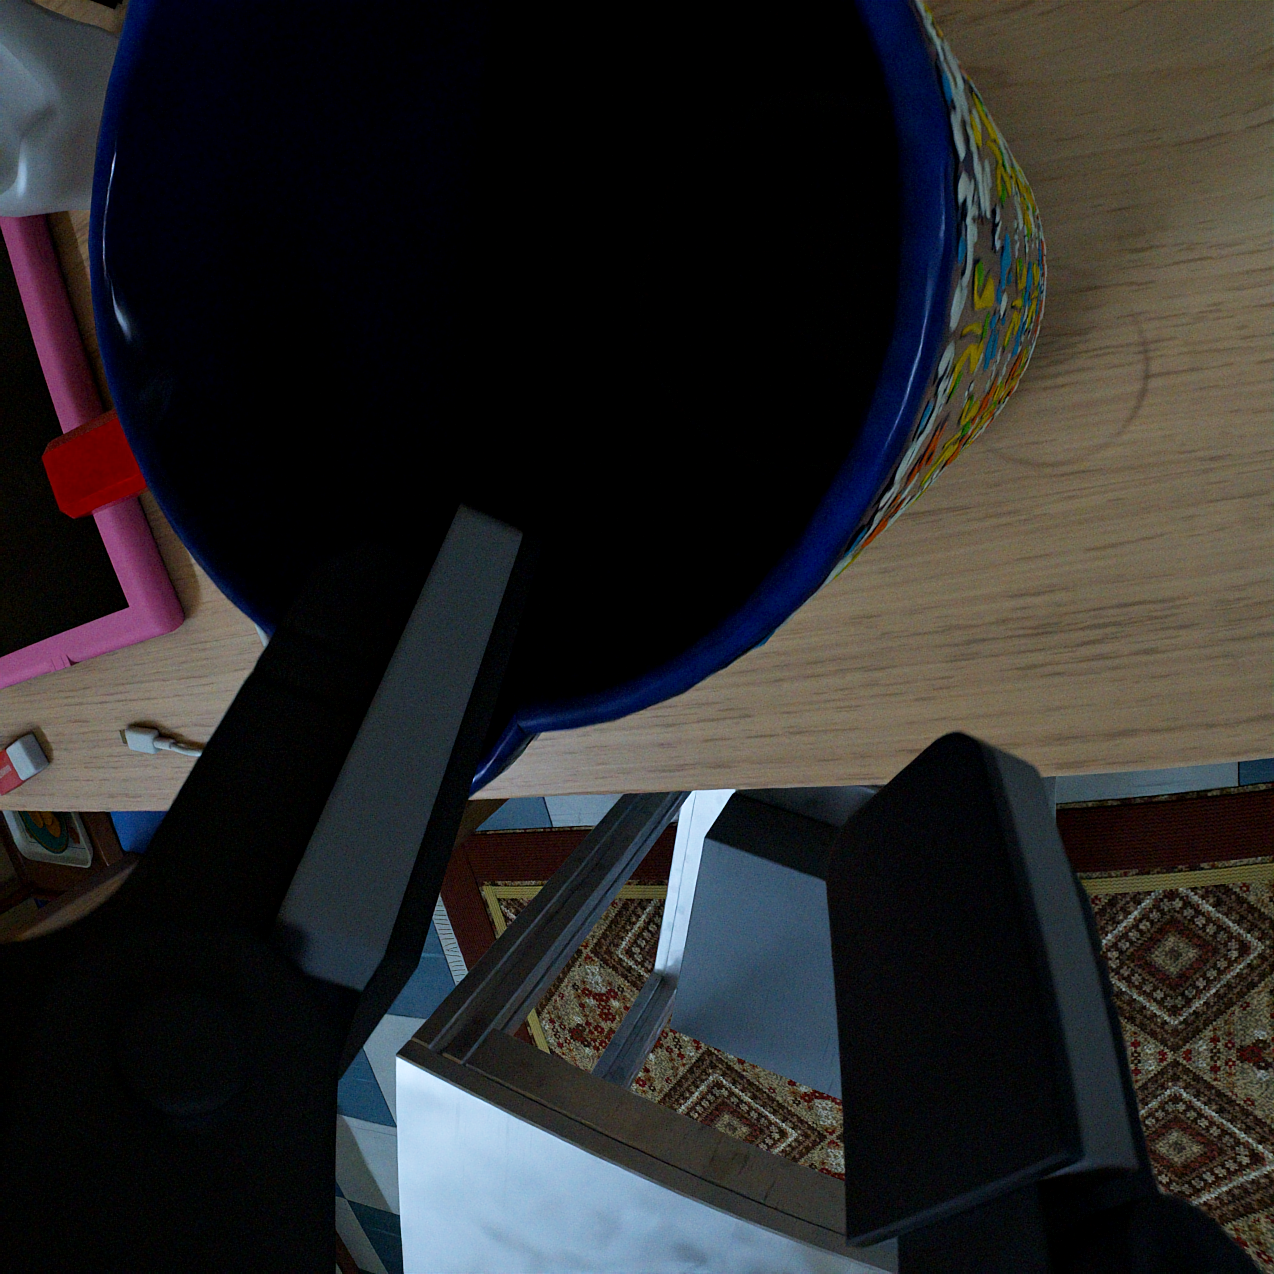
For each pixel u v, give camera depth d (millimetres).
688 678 92
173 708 439
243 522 123
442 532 153
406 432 162
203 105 111
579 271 235
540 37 156
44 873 1857
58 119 270
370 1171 1907
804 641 288
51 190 286
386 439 157
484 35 145
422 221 168
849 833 86
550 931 670
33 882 1897
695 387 268
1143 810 973
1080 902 72
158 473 116
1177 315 216
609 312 255
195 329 124
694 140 245
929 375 74
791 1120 1337
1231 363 213
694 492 236
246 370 133
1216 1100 1033
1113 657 250
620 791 339
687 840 1069
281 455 135
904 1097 64
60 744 498
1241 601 230
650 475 232
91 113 279
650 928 1332
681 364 268
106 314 111
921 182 68
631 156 230
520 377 205
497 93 164
